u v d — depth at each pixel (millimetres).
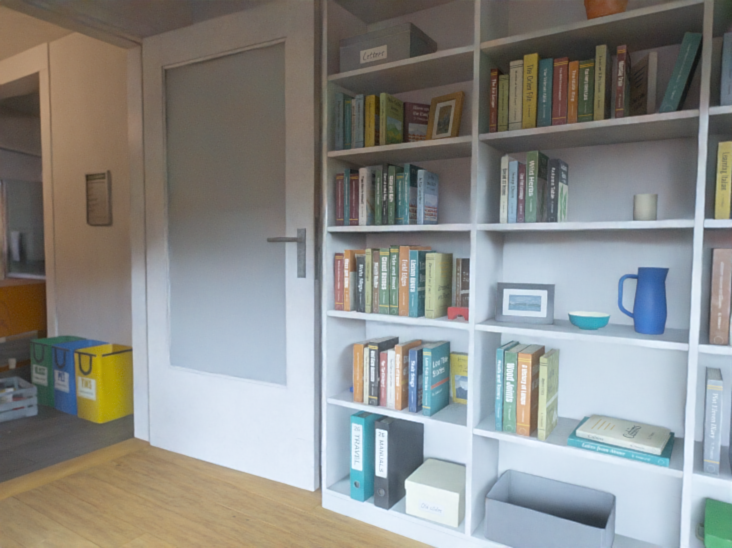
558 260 1759
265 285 2204
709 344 1323
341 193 1923
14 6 2124
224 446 2344
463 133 1921
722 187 1292
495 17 1696
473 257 1627
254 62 2173
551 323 1622
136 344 2667
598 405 1711
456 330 1974
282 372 2183
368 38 1825
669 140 1567
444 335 2002
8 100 5108
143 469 2335
